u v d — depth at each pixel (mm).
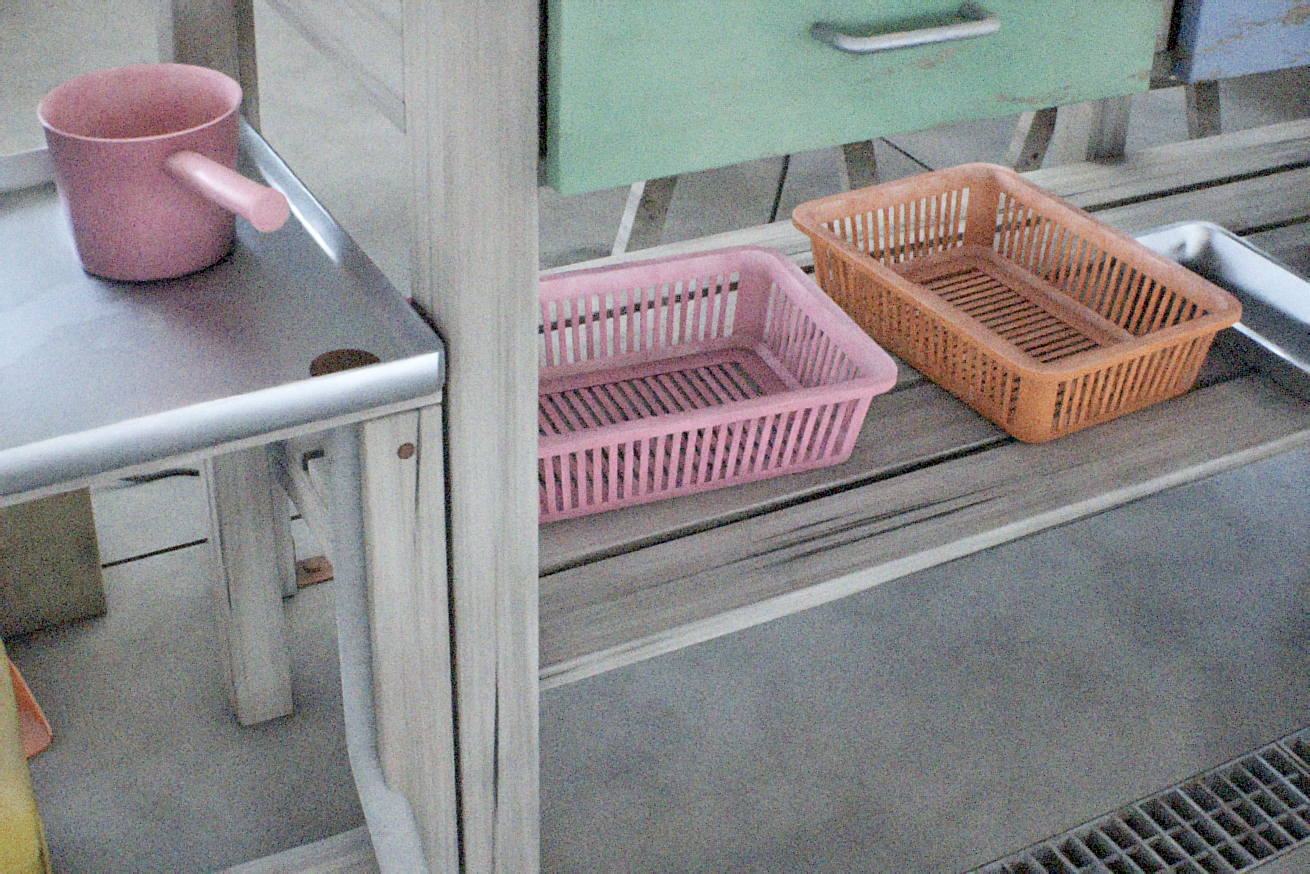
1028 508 1489
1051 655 1815
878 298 1671
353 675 1223
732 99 1101
